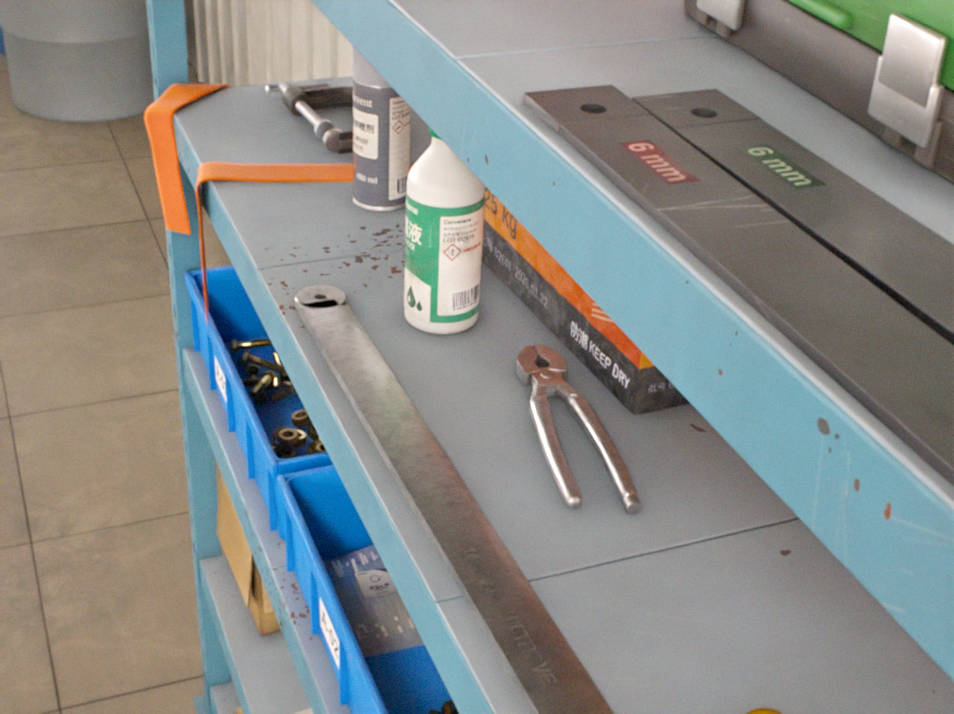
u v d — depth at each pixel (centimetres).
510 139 68.4
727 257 53.2
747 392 50.5
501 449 111.6
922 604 42.6
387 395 116.1
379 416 113.2
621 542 101.7
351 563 158.4
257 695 195.8
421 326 127.1
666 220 56.2
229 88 181.9
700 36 79.9
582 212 61.7
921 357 47.1
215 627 214.9
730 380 51.6
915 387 45.3
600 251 60.6
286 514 151.5
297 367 125.4
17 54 475.5
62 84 474.1
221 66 468.6
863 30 65.4
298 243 142.7
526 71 73.0
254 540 164.7
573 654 90.7
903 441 43.4
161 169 177.5
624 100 68.0
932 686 90.0
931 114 60.8
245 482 172.2
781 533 103.5
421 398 117.7
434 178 119.6
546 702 85.9
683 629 93.8
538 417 113.3
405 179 150.2
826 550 102.0
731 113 67.1
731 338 51.0
